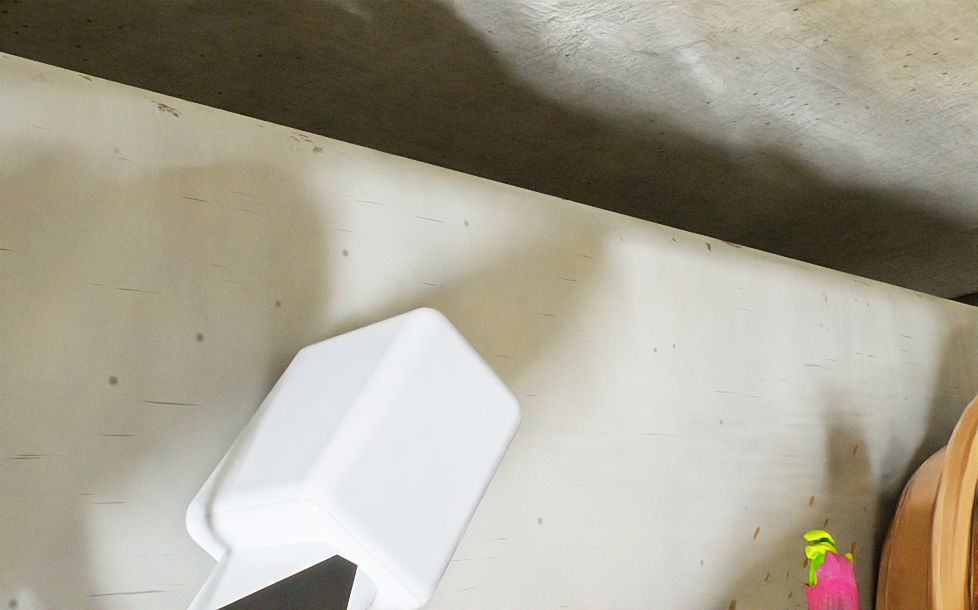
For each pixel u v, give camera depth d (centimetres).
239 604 5.6
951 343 42.7
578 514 25.7
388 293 23.2
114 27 38.5
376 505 16.6
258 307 20.8
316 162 22.7
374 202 23.5
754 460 31.4
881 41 44.3
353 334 19.4
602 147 53.1
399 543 16.7
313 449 16.8
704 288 31.5
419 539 17.0
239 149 21.4
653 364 29.1
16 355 17.4
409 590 16.7
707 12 40.6
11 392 17.3
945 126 54.4
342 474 16.3
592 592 25.5
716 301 31.8
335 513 16.1
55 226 18.4
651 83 46.4
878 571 34.9
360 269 22.8
